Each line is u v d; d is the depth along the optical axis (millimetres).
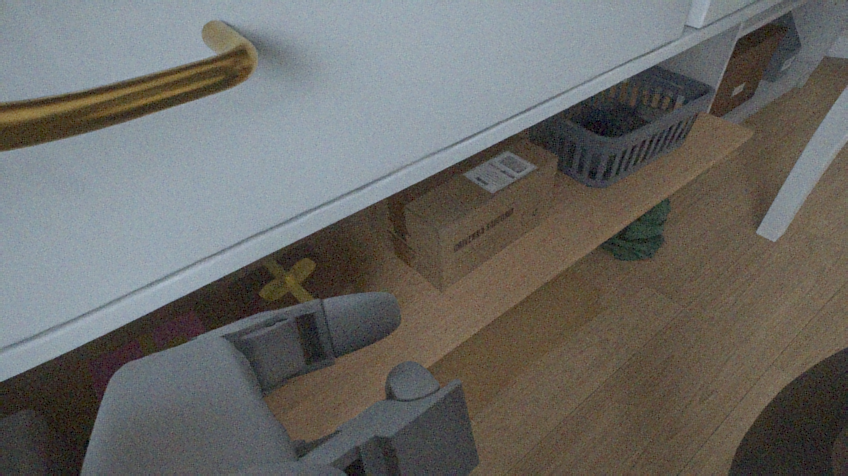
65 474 613
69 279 176
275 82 186
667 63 1405
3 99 142
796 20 1781
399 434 123
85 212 167
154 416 101
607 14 297
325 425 670
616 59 329
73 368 753
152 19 151
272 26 174
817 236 1260
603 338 1047
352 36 196
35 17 137
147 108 130
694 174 1082
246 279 742
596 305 1097
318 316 190
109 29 146
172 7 152
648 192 1030
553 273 874
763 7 444
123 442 96
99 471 93
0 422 590
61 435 640
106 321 196
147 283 196
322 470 84
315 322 190
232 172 194
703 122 1235
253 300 710
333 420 675
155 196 179
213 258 214
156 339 664
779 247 1235
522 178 830
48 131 119
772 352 1010
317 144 212
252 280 740
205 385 112
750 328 1055
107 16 144
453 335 773
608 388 960
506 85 271
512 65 266
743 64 1432
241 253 221
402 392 150
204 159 184
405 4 204
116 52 149
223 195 197
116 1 144
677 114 1001
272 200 213
